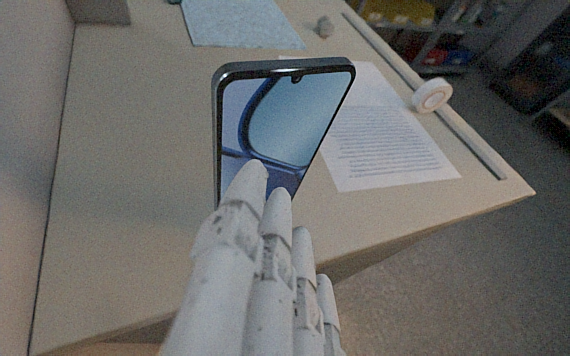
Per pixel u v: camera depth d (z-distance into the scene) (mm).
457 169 359
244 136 128
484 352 1172
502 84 2782
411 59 2554
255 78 101
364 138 354
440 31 2189
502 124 2490
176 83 337
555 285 1484
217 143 124
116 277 192
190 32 411
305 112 133
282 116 128
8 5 210
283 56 437
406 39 2660
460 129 414
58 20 309
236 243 56
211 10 471
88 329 171
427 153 365
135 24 397
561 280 1515
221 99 102
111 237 208
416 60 2392
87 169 238
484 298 1334
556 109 2439
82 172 236
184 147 278
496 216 1715
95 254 198
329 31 500
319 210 268
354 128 362
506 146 2267
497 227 1657
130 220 219
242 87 102
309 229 252
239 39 431
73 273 188
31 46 234
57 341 164
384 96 432
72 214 212
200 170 265
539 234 1703
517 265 1509
